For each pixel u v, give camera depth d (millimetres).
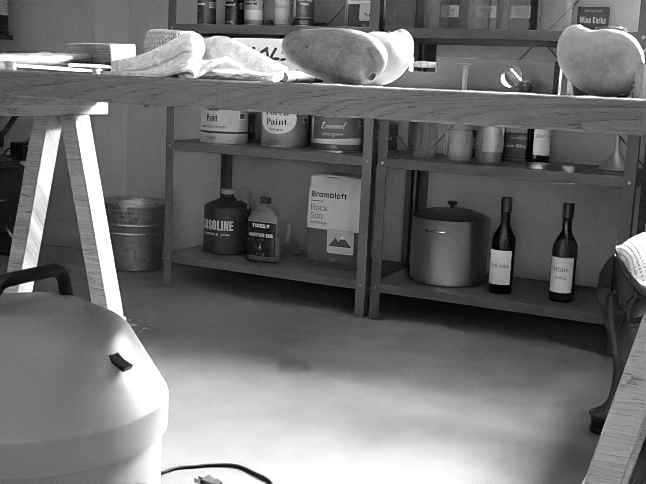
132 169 3921
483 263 3091
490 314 3226
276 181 3636
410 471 1877
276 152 3165
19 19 4078
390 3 2926
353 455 1945
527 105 983
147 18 3796
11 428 1050
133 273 3627
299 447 1974
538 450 2018
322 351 2689
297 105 1098
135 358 1182
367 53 1123
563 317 2819
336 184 3258
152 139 3859
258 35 3211
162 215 3678
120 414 1115
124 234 3622
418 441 2038
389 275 3196
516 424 2170
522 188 3230
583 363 2688
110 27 3877
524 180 3223
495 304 2905
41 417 1062
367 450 1975
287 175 3613
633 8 3004
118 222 3615
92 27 3917
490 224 3294
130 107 3886
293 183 3606
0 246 3874
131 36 3840
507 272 2969
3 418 1053
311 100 1089
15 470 1051
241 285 3503
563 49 1218
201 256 3383
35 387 1072
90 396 1098
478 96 1004
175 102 1169
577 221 3164
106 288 1854
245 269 3275
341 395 2316
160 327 2866
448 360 2657
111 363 1137
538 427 2157
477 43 3075
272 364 2544
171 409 2165
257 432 2048
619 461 1077
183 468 1837
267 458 1909
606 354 2792
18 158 3760
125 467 1136
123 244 3634
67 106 1829
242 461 1888
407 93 1038
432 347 2782
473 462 1937
